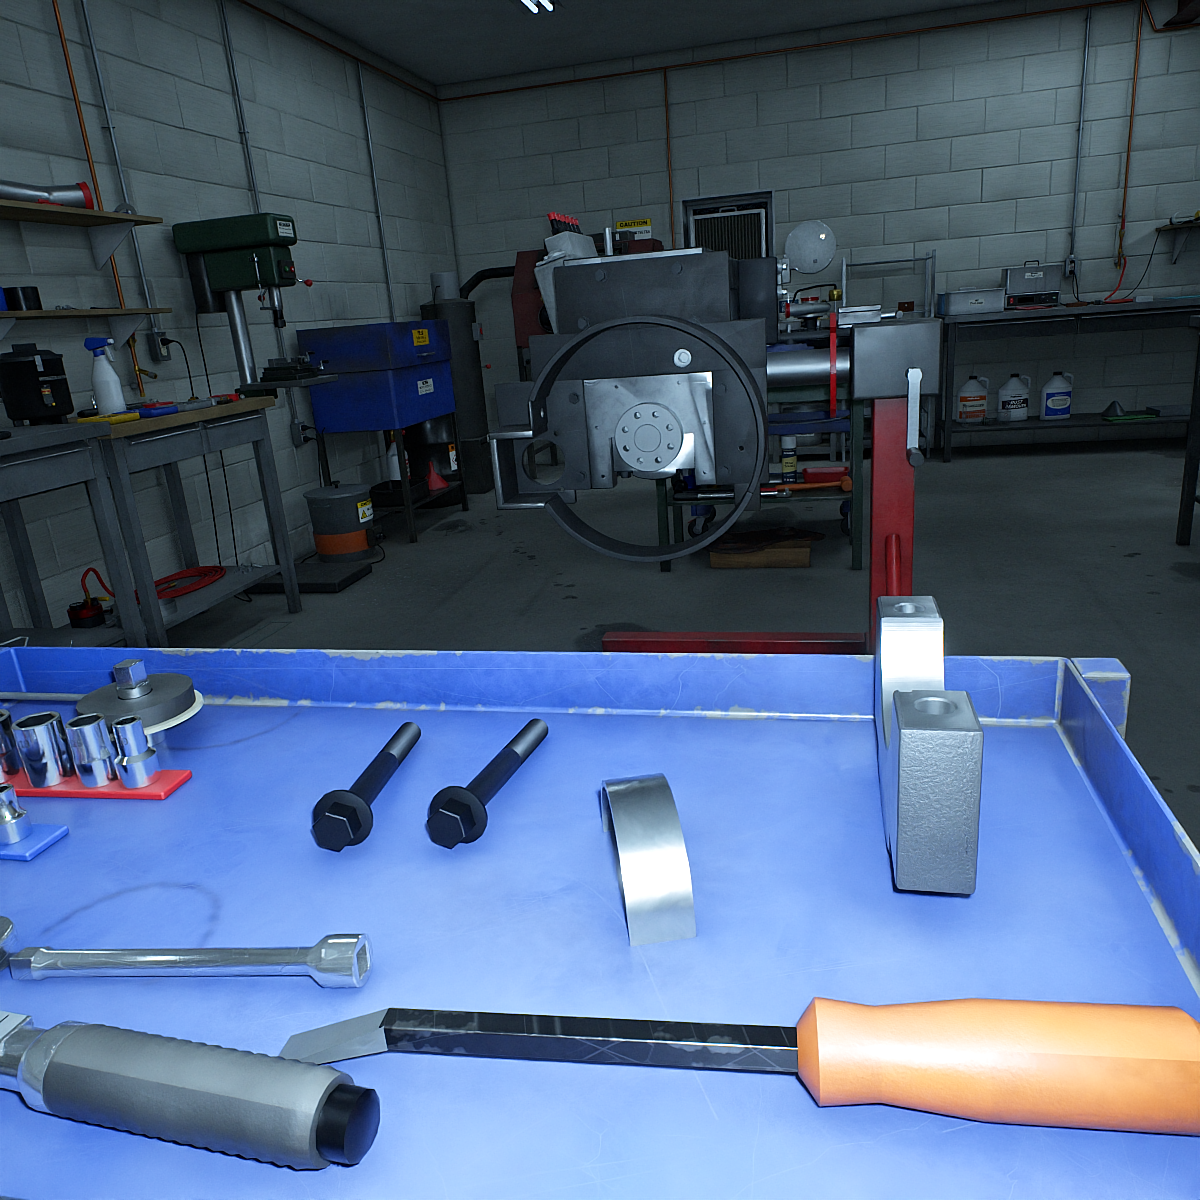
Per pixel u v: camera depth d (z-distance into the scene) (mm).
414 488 4968
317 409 4771
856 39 5769
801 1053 280
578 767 514
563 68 6240
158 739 589
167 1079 285
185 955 363
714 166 6216
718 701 562
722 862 416
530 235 6635
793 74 5940
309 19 4879
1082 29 5521
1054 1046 263
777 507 5010
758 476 1621
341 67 5200
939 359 1889
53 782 532
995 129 5781
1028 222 5897
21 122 3124
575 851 434
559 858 430
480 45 5597
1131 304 5346
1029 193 5847
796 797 465
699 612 3409
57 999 363
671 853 371
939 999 326
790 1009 327
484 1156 279
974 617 3128
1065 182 5784
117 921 410
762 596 3533
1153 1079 255
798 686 547
